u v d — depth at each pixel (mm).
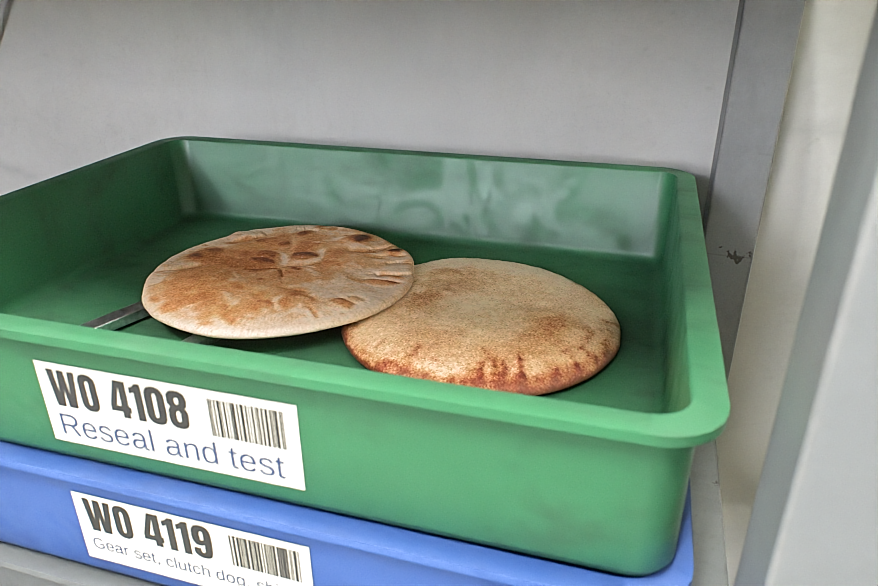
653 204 483
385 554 263
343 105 592
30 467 307
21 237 437
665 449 221
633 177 479
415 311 403
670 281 392
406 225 544
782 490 185
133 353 259
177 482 296
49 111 687
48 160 713
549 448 232
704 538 452
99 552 332
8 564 347
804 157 502
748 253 493
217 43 603
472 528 257
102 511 318
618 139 536
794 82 484
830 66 474
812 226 519
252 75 606
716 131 512
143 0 607
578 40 515
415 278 445
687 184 444
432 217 535
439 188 524
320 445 262
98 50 642
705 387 233
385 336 378
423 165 520
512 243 524
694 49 494
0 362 295
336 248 473
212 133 642
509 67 538
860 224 148
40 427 305
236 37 595
